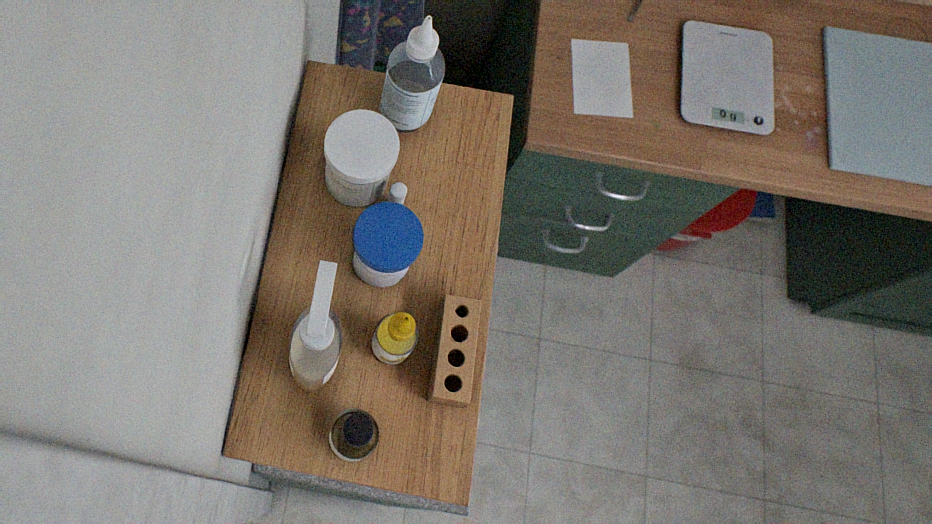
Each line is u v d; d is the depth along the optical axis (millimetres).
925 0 1567
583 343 2203
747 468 2088
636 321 2224
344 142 779
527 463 2092
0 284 199
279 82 710
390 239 750
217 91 433
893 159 1448
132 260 320
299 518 2045
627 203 1701
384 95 840
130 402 361
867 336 2210
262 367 795
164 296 392
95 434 312
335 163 771
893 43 1533
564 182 1665
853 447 2107
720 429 2123
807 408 2142
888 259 1859
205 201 456
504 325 2220
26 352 225
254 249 748
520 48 1770
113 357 318
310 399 784
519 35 1813
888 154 1452
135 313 341
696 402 2147
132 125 287
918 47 1530
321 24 1066
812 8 1576
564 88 1513
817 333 2213
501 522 2042
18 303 213
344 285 824
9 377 216
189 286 453
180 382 480
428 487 756
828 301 2061
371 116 789
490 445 2108
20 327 217
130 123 284
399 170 869
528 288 2257
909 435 2118
